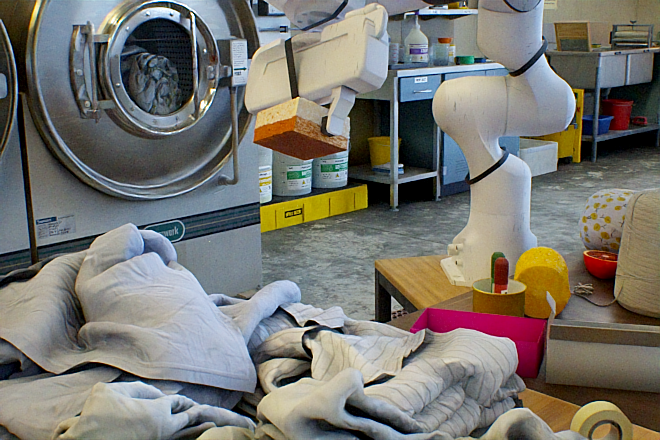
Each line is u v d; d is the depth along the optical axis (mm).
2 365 829
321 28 968
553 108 1519
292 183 5180
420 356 892
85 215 2686
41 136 2543
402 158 5924
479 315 1201
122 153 2714
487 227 1580
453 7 6199
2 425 801
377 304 1801
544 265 1298
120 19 2570
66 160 2571
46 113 2479
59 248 2637
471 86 1534
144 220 2841
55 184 2599
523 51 1464
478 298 1260
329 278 4048
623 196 1562
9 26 2567
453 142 5715
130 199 2758
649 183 6194
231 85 2881
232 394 840
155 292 860
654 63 7879
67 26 2525
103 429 615
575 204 5546
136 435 624
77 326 892
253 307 919
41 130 2517
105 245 914
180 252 2963
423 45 5627
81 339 842
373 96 5438
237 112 3038
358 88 877
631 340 1037
